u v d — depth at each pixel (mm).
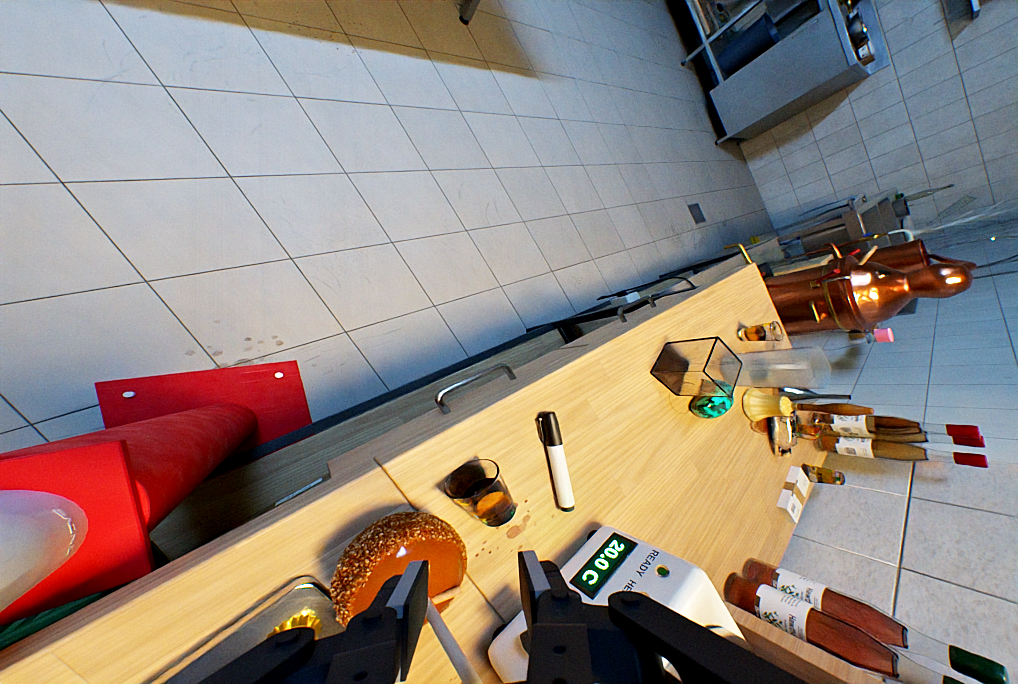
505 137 1557
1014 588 462
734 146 3159
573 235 1714
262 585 210
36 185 749
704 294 587
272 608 208
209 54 967
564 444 361
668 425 470
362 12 1254
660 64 2566
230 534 226
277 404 918
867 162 2742
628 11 2412
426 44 1392
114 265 796
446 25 1467
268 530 216
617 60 2222
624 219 1984
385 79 1264
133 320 800
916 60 2331
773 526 596
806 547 616
